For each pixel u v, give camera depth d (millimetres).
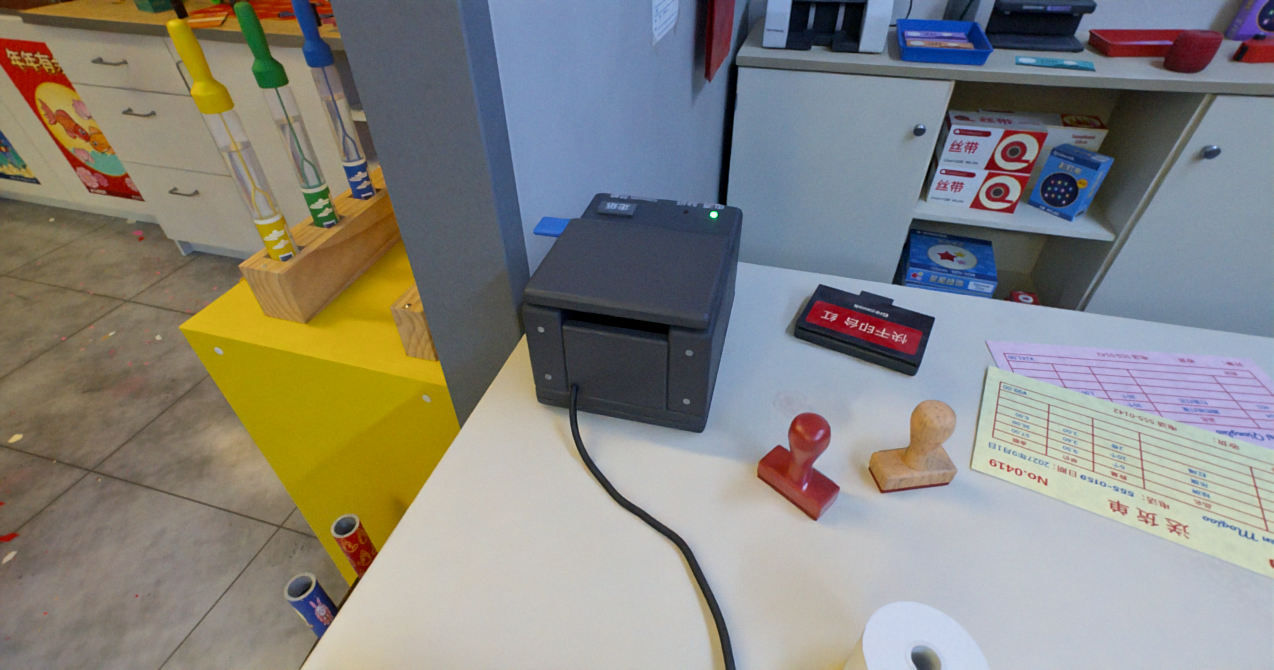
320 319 789
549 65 534
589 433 422
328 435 848
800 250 1758
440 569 345
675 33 951
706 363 371
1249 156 1304
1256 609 320
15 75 2170
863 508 370
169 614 1262
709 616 321
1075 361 465
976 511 367
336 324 780
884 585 332
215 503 1470
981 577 334
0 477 1550
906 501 373
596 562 347
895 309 495
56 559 1368
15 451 1615
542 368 412
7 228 2556
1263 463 388
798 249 1758
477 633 317
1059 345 480
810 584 334
